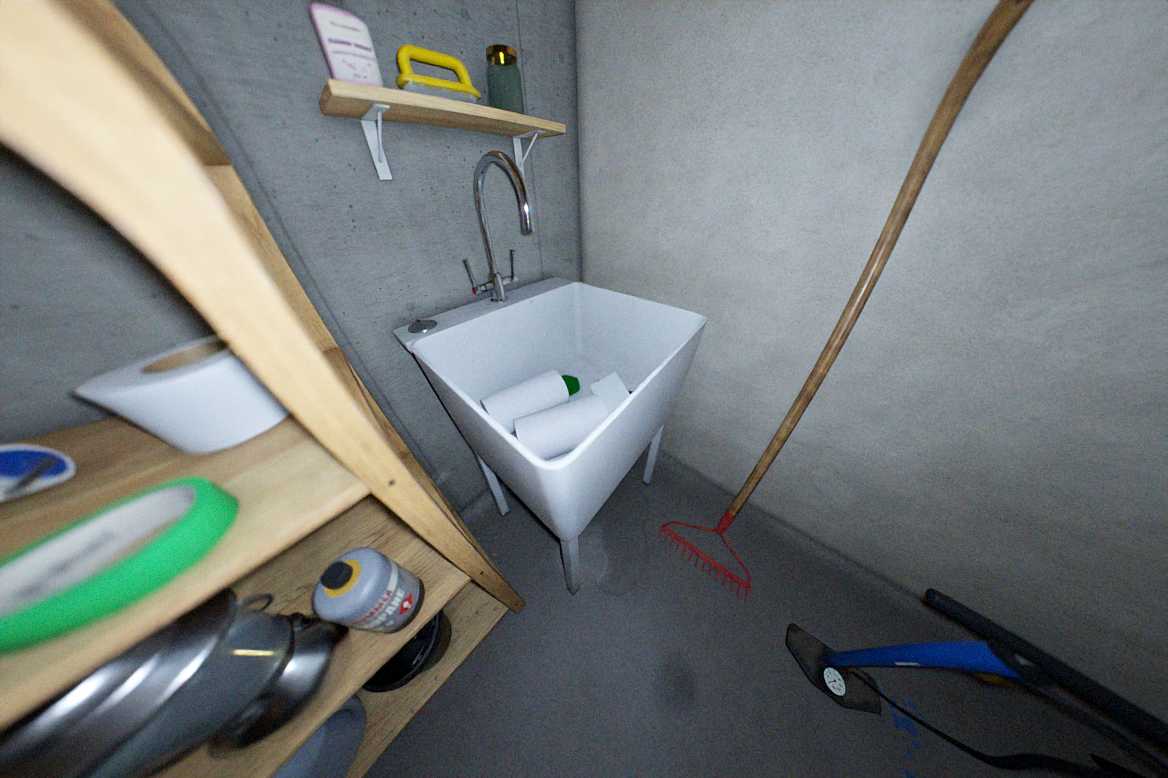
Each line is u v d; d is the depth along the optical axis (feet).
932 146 1.123
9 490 0.654
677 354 1.663
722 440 3.223
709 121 1.870
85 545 0.551
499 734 1.741
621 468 1.794
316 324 1.478
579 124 2.554
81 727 0.581
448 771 1.577
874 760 1.569
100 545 0.566
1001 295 1.263
